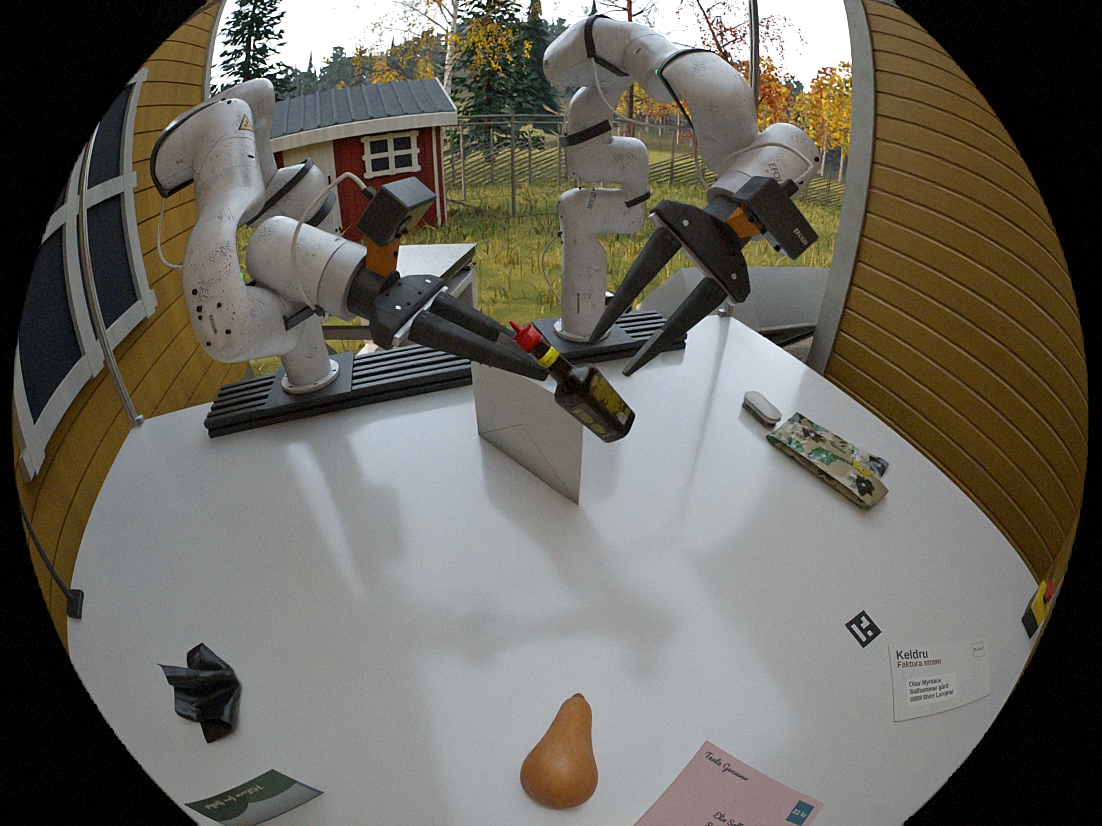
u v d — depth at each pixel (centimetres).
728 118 36.6
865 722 32.2
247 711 33.7
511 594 50.1
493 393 66.3
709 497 63.0
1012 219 85.3
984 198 97.3
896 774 24.6
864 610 44.5
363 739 34.1
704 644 43.9
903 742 28.0
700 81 35.8
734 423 78.2
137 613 39.4
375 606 47.7
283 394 77.7
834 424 77.9
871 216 163.3
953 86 78.3
